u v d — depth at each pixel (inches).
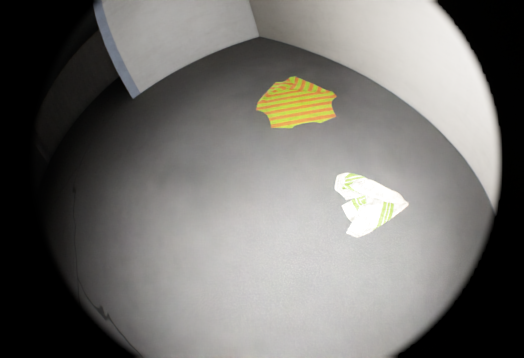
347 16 32.58
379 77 37.76
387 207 21.48
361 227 21.30
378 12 23.31
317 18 42.71
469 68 9.93
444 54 14.88
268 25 70.20
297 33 57.18
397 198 21.44
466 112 16.15
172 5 52.18
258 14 70.02
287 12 52.25
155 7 48.10
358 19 30.34
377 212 21.55
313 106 37.73
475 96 11.68
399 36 23.43
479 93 10.09
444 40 12.45
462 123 18.44
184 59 77.53
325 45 49.09
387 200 21.85
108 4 27.76
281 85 44.18
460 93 15.89
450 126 22.51
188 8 57.72
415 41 20.26
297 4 44.49
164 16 54.82
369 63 37.98
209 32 72.98
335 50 46.69
